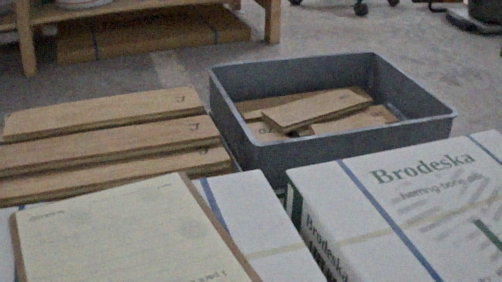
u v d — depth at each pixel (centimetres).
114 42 196.3
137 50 198.3
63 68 187.6
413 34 230.8
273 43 210.3
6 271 47.4
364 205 59.3
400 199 60.3
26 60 178.0
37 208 56.2
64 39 200.9
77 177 70.4
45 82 176.5
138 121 84.3
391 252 52.2
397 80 101.4
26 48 175.7
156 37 200.8
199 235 53.7
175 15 226.8
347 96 101.4
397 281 48.5
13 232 52.4
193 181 62.8
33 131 78.5
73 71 184.9
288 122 91.6
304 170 65.4
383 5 272.7
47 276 47.0
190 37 203.6
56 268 48.1
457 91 177.0
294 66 104.3
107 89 171.2
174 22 217.7
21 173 70.5
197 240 53.0
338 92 102.9
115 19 222.9
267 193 61.1
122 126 83.3
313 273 49.7
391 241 53.7
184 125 80.9
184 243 52.6
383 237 54.3
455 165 66.9
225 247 52.2
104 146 75.0
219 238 53.4
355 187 62.4
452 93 175.2
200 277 48.4
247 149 79.6
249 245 53.1
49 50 205.2
